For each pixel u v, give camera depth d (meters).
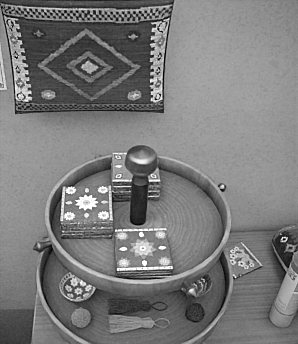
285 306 0.955
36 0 0.734
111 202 0.811
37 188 1.091
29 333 1.504
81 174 0.921
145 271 0.722
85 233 0.791
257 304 1.054
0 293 1.348
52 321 0.829
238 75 0.936
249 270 1.127
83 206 0.799
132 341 0.826
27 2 0.731
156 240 0.770
